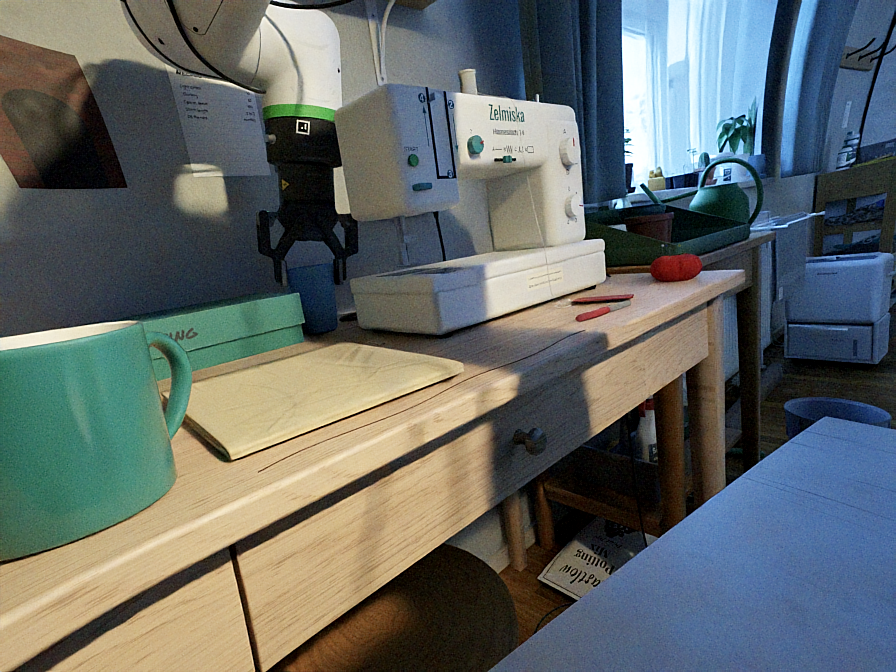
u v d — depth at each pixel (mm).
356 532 346
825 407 1469
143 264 699
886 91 3645
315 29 619
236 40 521
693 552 230
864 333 2249
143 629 263
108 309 675
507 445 455
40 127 627
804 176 3062
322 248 886
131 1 534
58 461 233
